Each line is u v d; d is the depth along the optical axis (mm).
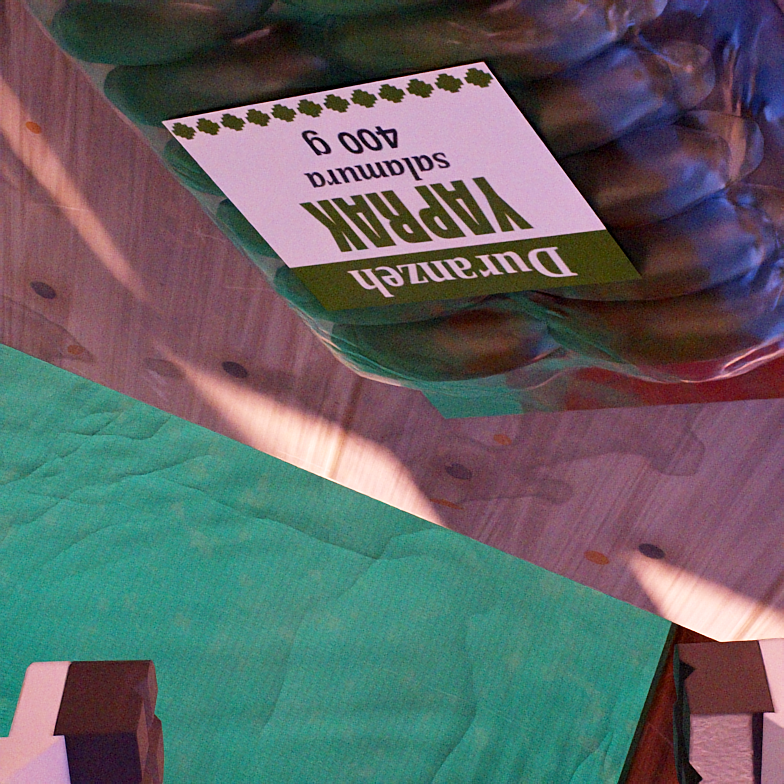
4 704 833
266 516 881
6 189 556
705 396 519
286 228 463
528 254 440
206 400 608
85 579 860
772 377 503
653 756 704
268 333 567
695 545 578
